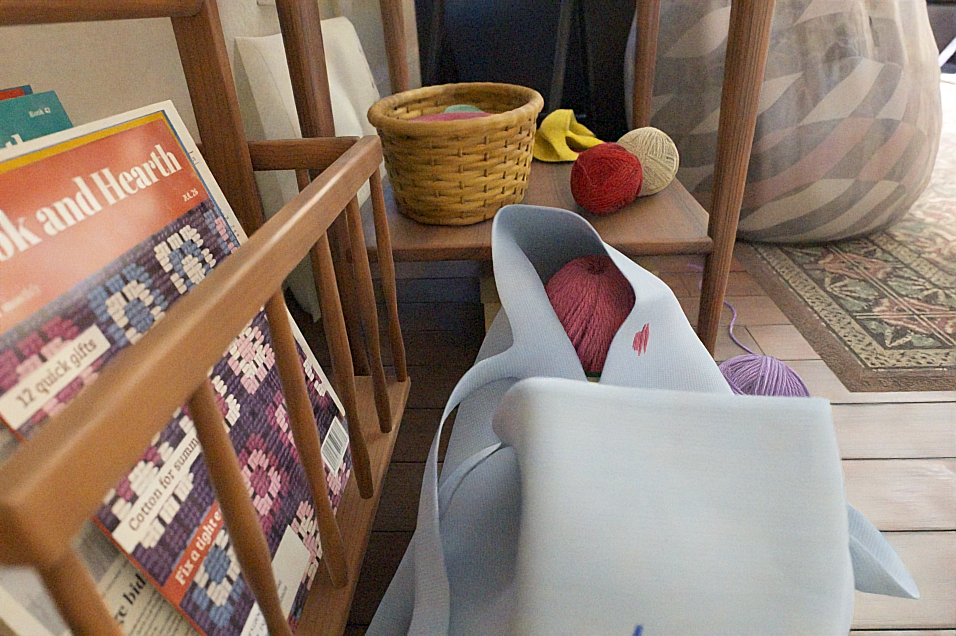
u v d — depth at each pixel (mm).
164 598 276
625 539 216
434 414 616
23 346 229
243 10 819
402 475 538
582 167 587
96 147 298
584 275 403
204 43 395
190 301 201
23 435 218
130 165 318
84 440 140
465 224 614
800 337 713
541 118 1486
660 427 235
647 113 898
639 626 213
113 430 151
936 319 722
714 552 219
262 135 705
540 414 229
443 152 566
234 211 450
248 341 371
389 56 878
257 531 234
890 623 386
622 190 581
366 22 1500
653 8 827
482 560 338
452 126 548
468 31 1592
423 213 618
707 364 421
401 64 883
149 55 606
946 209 1071
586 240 434
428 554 314
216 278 218
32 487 125
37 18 253
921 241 943
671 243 558
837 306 764
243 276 225
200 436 207
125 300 286
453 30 1614
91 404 149
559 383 234
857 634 381
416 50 2174
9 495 121
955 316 726
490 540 351
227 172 436
